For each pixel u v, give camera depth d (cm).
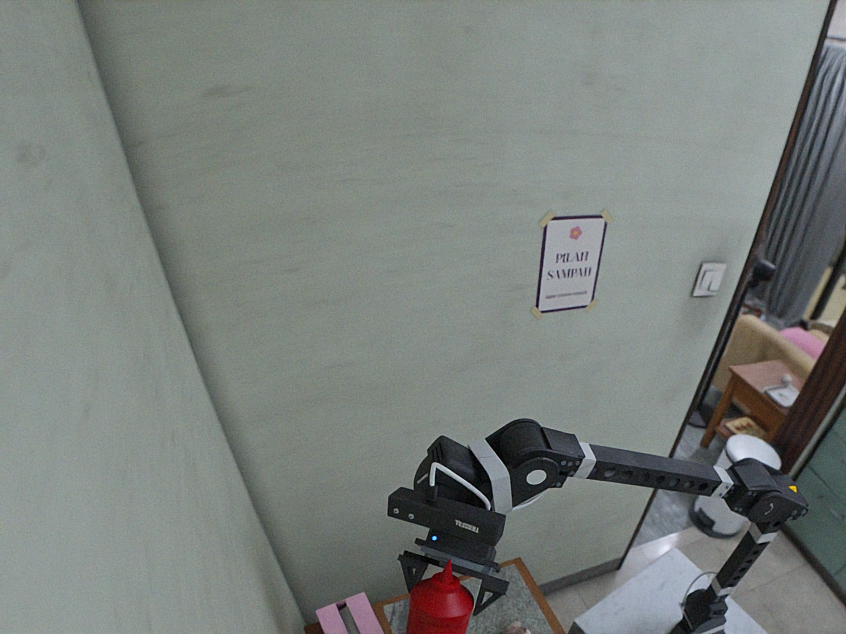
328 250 71.8
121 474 30.0
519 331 97.6
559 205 76.2
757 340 232.6
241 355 81.7
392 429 108.5
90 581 21.8
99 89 39.1
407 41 48.4
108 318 33.5
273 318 78.3
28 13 20.2
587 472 58.8
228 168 56.1
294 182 61.0
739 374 209.5
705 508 215.8
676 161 72.7
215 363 80.9
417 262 78.6
